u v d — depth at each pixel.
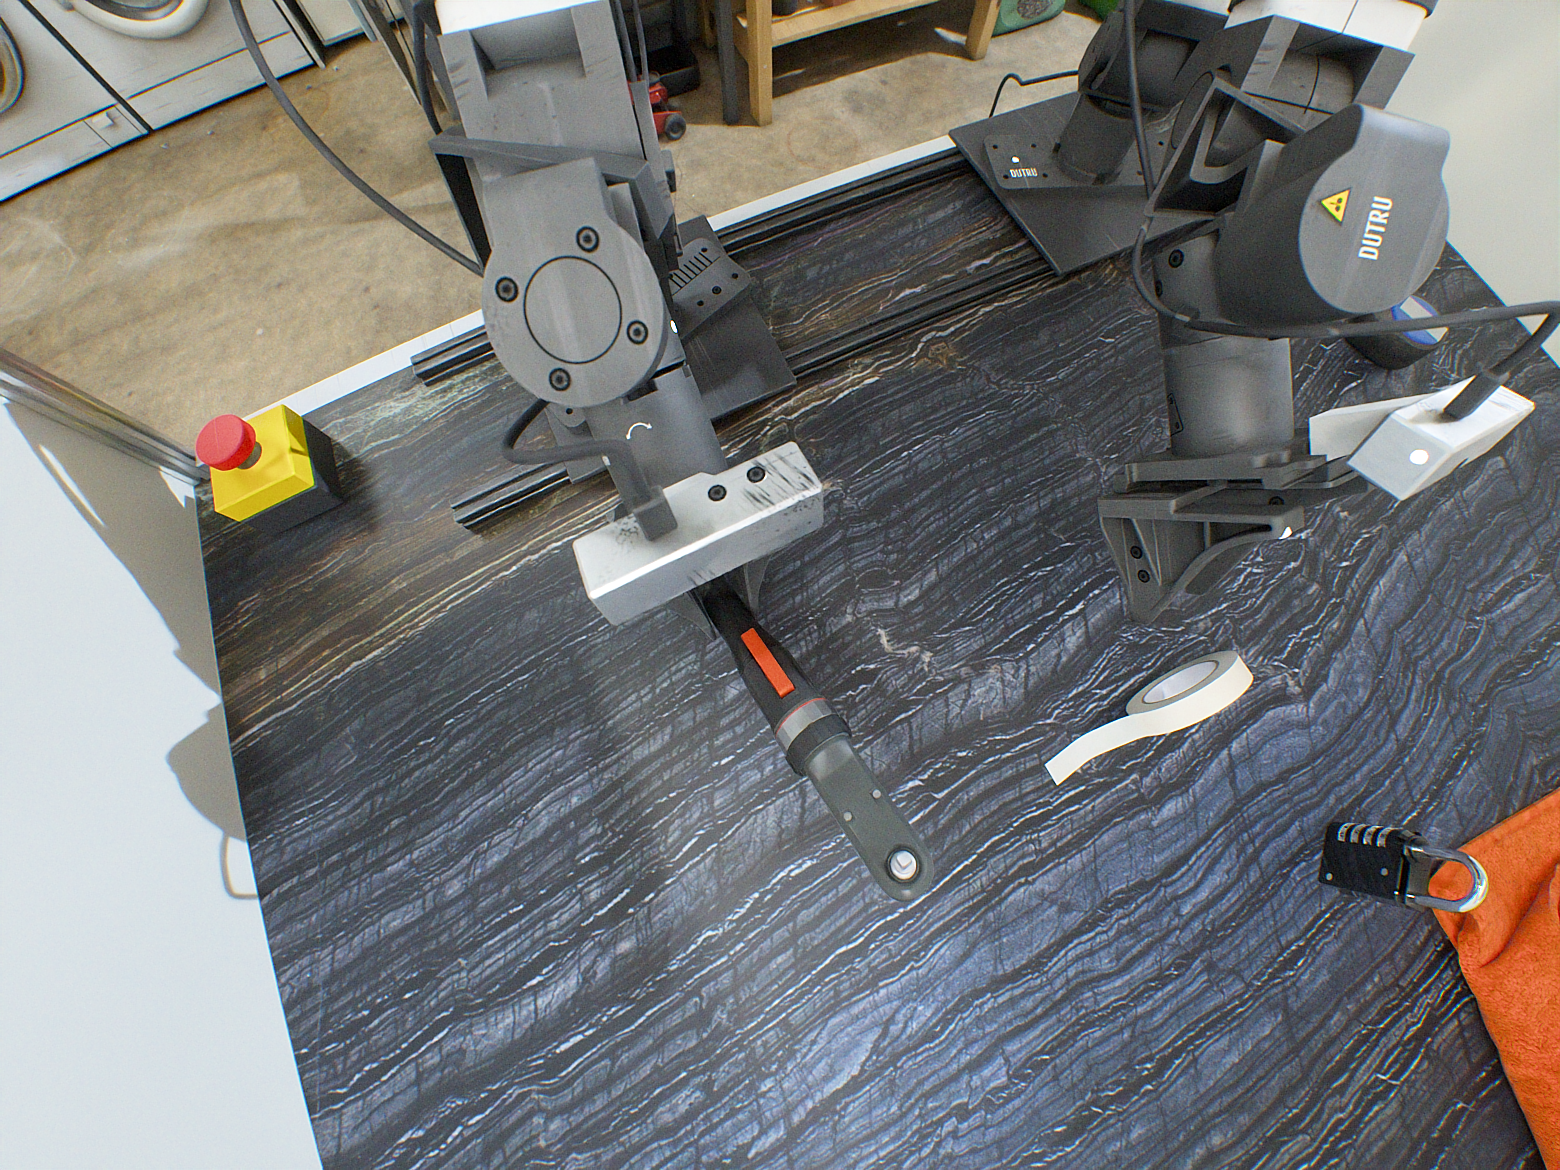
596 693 0.395
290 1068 0.321
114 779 0.296
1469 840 0.365
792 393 0.463
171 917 0.295
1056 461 0.447
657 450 0.246
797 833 0.370
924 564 0.422
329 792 0.374
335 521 0.431
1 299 1.448
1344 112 0.178
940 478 0.442
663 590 0.197
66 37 1.344
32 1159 0.196
